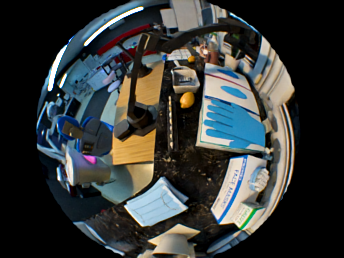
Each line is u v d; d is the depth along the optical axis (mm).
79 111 2673
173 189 184
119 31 1338
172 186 206
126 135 442
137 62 161
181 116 291
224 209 103
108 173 891
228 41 117
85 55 1615
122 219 166
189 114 289
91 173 600
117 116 532
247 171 113
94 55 2067
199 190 194
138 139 437
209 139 179
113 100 2015
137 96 566
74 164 377
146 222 135
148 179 1141
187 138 260
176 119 279
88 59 2236
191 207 175
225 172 197
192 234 114
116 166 1292
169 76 392
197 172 217
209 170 212
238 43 91
